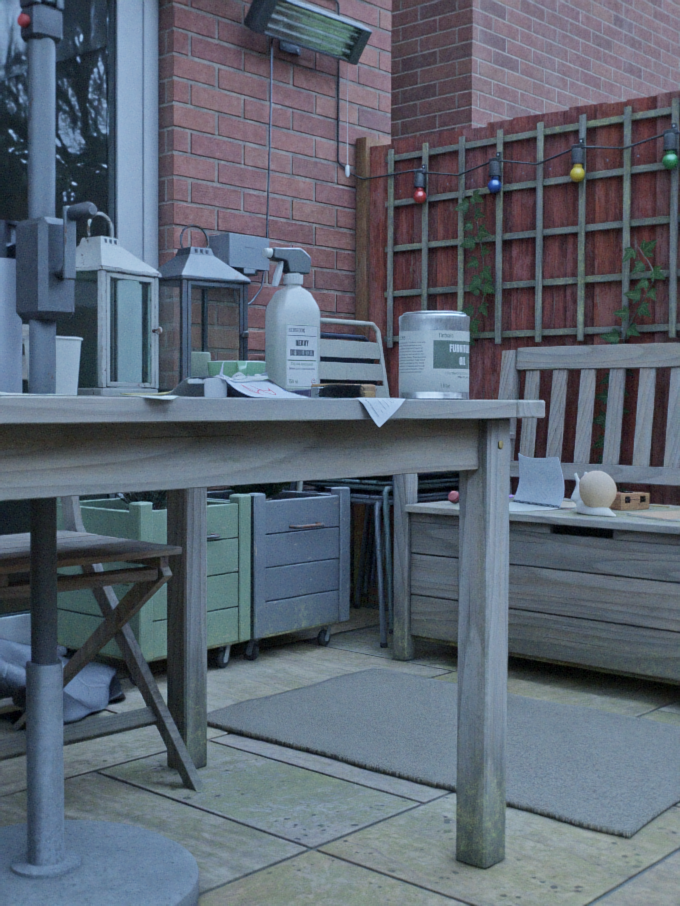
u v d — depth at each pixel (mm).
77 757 2428
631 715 2777
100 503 3325
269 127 3823
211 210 3716
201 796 2192
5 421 1148
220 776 2307
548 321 3726
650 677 2874
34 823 1675
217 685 3053
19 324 1712
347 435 1603
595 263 3603
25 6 1639
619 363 3471
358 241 4215
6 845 1779
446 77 5490
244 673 3191
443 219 3989
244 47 3801
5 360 1696
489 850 1856
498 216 3813
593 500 2997
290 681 3102
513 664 3313
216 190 3729
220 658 3234
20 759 2411
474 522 1844
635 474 3398
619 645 2908
